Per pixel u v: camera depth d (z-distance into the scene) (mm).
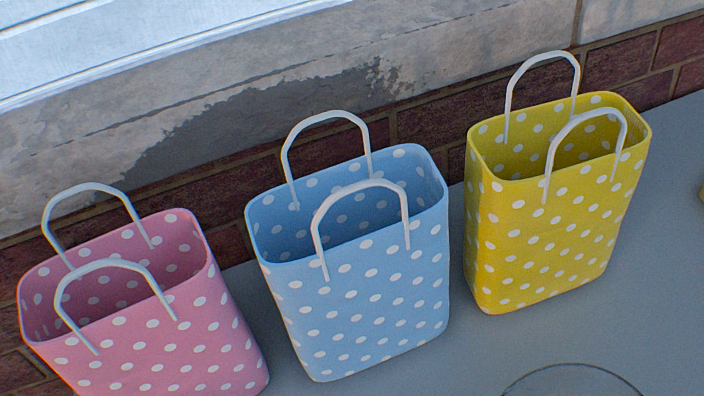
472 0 511
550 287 568
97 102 425
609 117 524
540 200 461
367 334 490
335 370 509
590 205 493
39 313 389
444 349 550
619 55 697
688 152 724
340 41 471
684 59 765
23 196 404
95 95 430
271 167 568
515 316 574
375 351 516
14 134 401
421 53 500
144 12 442
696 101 789
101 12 424
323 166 597
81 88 437
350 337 481
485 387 524
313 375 509
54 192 416
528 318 572
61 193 359
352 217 494
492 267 515
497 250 495
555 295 590
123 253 418
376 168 469
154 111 419
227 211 576
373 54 478
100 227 514
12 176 389
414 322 513
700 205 667
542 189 452
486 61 540
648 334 558
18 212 410
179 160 457
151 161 444
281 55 460
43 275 386
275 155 564
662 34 709
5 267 487
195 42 474
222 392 477
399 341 524
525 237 490
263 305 579
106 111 418
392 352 532
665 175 698
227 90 436
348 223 497
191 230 432
